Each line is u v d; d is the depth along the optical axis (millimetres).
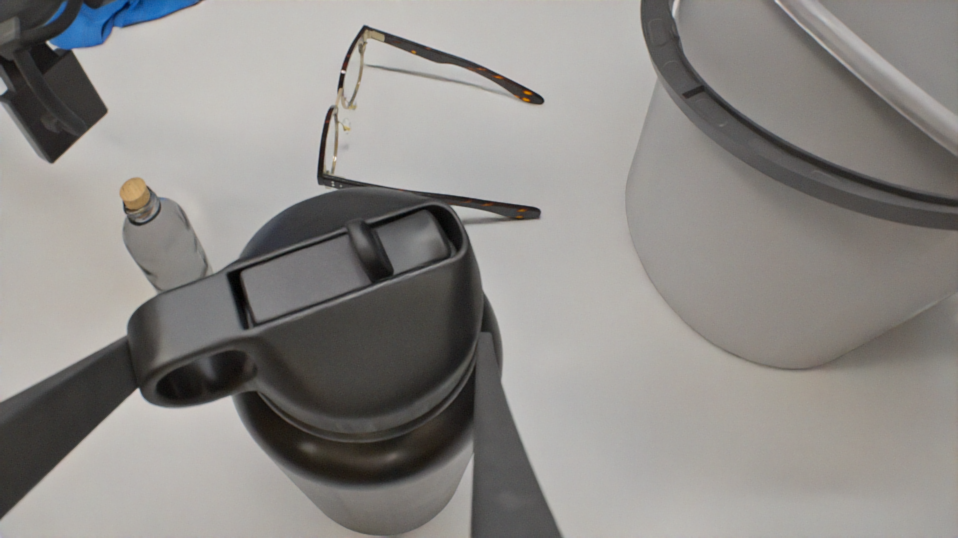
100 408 135
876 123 192
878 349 396
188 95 456
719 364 382
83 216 395
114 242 387
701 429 359
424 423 169
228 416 339
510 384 365
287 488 323
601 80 498
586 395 365
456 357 156
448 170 438
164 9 505
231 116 448
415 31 509
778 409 369
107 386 139
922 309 280
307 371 144
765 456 353
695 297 360
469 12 527
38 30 181
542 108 476
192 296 142
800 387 377
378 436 164
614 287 403
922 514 335
